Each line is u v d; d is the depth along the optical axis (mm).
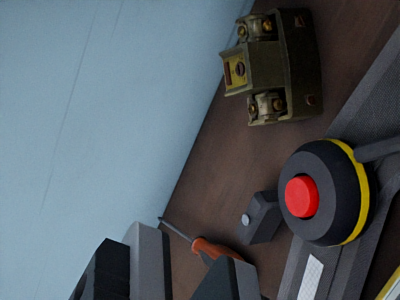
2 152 751
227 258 184
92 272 169
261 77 669
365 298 686
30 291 921
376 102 604
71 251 900
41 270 902
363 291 686
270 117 685
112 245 176
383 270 665
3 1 638
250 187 787
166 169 867
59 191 822
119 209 882
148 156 840
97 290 164
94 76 732
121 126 792
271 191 738
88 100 750
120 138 804
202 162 843
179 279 909
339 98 677
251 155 779
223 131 808
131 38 719
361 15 646
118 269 172
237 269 183
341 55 669
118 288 167
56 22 673
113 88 752
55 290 939
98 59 720
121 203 877
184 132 837
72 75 721
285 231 755
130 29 711
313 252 681
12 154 759
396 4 617
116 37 711
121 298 166
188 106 812
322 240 621
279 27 676
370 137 613
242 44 668
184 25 734
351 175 599
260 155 768
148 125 807
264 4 735
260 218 736
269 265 780
